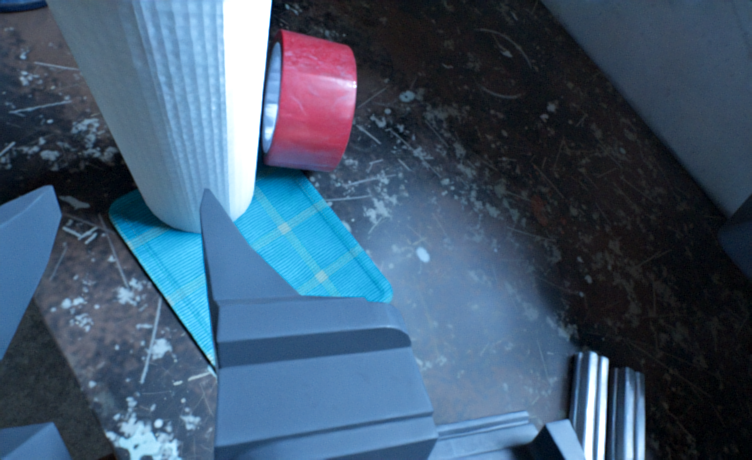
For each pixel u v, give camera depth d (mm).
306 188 348
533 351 360
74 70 327
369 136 392
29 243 101
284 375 58
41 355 857
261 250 316
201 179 229
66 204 289
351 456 53
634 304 416
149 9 125
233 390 55
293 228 331
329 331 59
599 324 393
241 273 87
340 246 338
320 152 296
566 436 72
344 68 285
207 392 273
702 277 462
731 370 424
